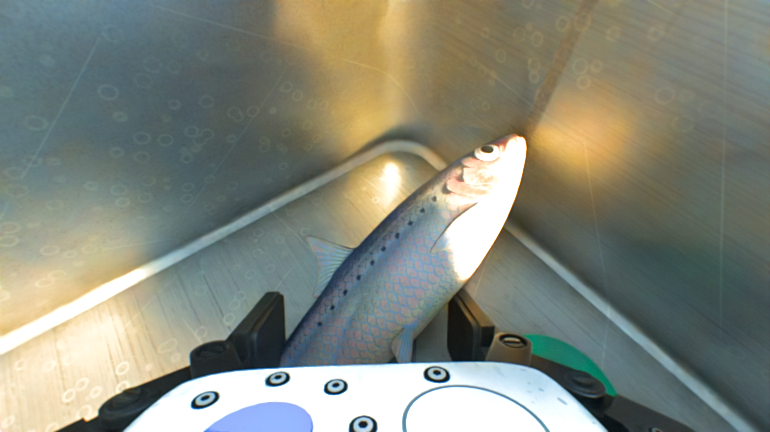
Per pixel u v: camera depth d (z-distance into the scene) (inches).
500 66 6.42
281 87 6.69
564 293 7.49
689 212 5.04
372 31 7.17
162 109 5.58
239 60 5.83
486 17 6.13
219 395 2.76
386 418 2.42
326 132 8.29
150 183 6.30
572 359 6.02
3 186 4.92
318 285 6.19
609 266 6.75
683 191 4.96
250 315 4.73
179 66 5.32
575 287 7.56
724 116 4.16
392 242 5.84
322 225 8.40
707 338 5.84
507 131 7.10
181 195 6.89
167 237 7.37
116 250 6.79
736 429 6.03
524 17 5.56
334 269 6.26
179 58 5.24
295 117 7.39
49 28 4.15
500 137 7.35
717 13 3.76
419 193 6.31
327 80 7.28
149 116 5.52
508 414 2.53
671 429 3.23
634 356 6.73
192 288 7.35
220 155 6.85
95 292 7.10
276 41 6.02
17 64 4.18
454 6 6.57
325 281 6.19
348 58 7.24
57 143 4.98
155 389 3.59
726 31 3.78
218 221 8.00
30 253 5.78
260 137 7.17
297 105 7.22
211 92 5.90
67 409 5.96
